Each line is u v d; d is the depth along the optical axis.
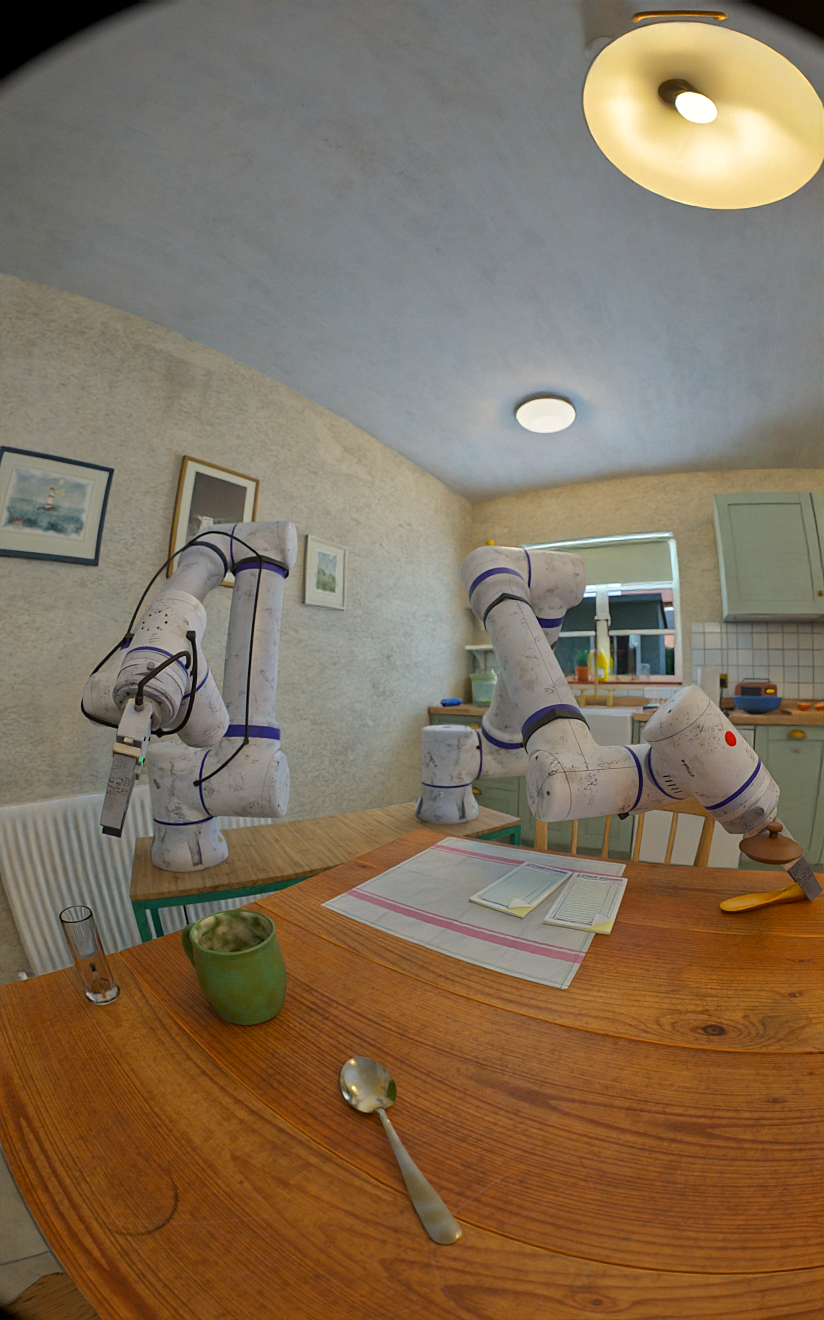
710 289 0.878
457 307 1.189
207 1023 0.284
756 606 1.956
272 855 0.977
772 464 1.999
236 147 0.378
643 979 0.361
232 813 0.873
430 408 1.912
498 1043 0.294
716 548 2.316
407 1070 0.262
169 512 1.259
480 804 2.577
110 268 0.654
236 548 0.978
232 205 0.589
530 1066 0.262
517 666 0.703
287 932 0.468
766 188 0.210
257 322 1.163
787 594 1.860
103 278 0.683
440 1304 0.058
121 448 1.052
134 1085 0.185
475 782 2.582
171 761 0.831
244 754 0.869
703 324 1.070
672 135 0.202
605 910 0.509
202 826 0.876
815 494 1.697
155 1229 0.069
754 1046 0.225
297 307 1.122
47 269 0.512
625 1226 0.099
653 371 1.445
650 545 2.631
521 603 0.814
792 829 1.663
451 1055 0.281
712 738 0.458
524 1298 0.059
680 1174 0.128
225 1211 0.103
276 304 1.085
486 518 3.142
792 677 2.099
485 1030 0.312
